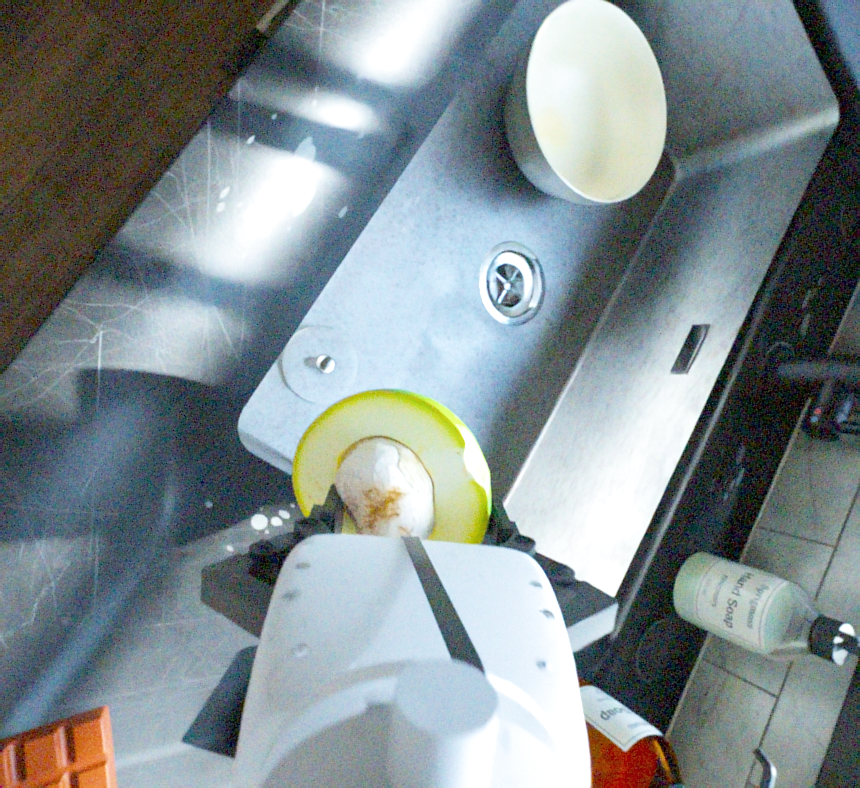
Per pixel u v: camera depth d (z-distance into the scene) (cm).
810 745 46.4
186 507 31.0
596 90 72.4
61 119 99.7
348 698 12.0
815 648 43.9
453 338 68.4
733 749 50.2
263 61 31.2
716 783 49.8
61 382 27.6
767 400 59.1
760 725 49.7
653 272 77.6
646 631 52.1
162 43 106.5
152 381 29.7
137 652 30.4
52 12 98.2
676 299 71.0
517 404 74.2
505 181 70.4
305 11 32.1
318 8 32.5
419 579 17.4
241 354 31.9
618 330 76.3
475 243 69.0
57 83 99.1
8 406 26.7
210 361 31.1
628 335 74.1
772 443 60.3
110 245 28.2
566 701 14.1
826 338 64.2
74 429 28.1
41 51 97.7
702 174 81.7
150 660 30.7
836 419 51.8
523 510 70.5
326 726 11.1
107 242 28.2
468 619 16.4
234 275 31.3
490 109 68.2
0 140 95.8
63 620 28.5
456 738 8.6
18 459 27.0
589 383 74.7
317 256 33.6
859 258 66.4
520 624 16.7
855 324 64.2
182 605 31.3
